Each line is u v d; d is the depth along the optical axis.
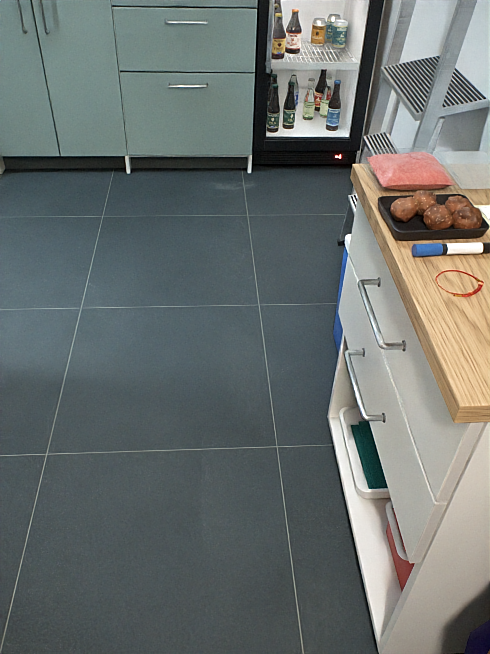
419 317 0.762
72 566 1.319
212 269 2.197
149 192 2.631
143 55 2.405
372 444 1.444
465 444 0.692
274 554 1.353
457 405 0.651
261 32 2.392
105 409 1.668
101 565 1.322
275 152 2.770
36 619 1.230
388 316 0.956
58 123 2.567
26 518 1.405
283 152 2.772
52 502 1.439
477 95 1.608
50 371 1.775
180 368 1.799
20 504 1.433
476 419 0.660
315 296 2.089
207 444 1.584
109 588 1.283
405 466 0.888
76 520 1.404
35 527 1.388
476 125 1.668
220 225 2.434
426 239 0.890
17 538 1.366
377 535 1.289
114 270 2.175
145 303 2.034
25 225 2.395
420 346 0.815
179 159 2.790
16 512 1.416
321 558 1.348
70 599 1.263
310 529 1.403
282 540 1.379
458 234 0.888
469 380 0.673
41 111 2.529
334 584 1.303
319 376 1.789
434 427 0.770
